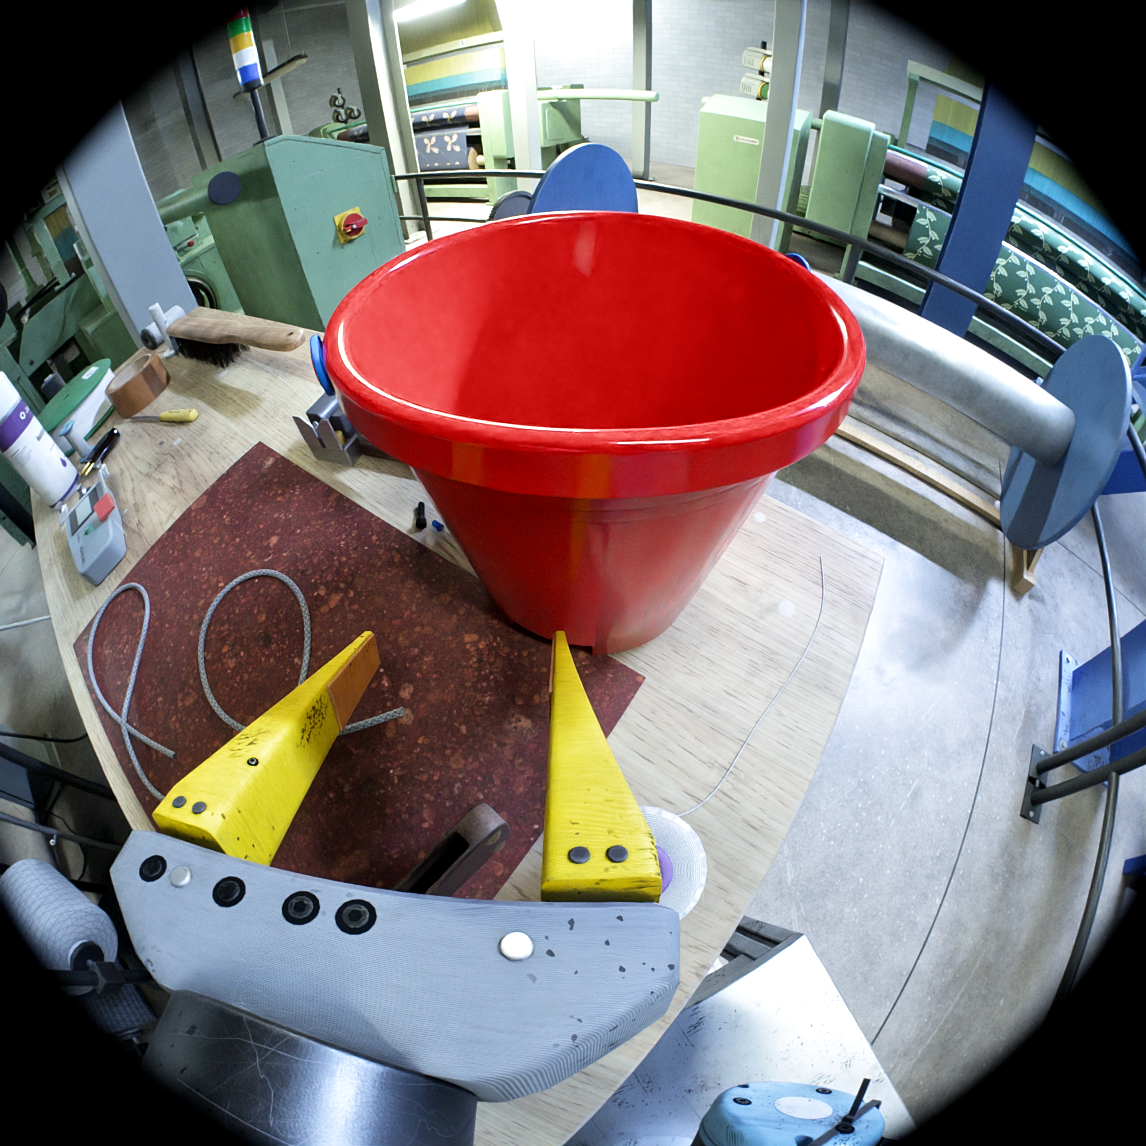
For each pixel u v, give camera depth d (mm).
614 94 2372
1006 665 1021
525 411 285
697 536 160
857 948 705
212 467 385
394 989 56
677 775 232
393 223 1156
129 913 55
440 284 200
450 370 230
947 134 1443
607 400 289
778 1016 232
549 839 94
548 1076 52
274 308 1254
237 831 94
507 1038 50
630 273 225
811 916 765
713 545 177
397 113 2149
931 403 1678
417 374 207
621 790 108
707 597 288
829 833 861
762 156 1868
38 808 798
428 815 223
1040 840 731
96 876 747
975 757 898
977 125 807
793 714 245
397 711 250
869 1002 624
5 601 1297
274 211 871
